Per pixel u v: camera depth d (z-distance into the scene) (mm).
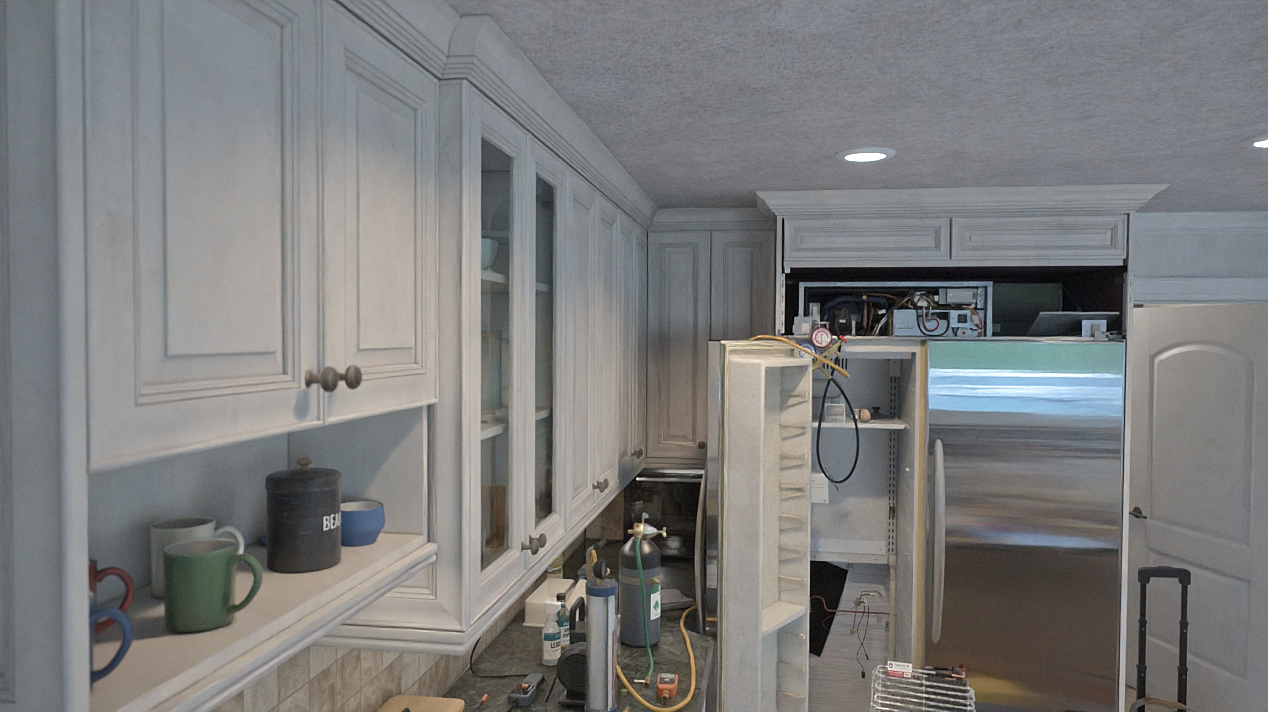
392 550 1381
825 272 3420
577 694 2244
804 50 1572
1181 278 3604
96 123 739
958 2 1342
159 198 818
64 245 704
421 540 1480
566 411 2224
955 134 2219
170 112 825
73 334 712
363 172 1215
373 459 1499
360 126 1205
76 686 719
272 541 1252
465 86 1478
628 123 2125
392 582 1334
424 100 1420
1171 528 4274
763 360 2750
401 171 1339
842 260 3137
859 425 3315
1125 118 2046
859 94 1857
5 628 728
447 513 1506
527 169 1849
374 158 1248
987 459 3079
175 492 1236
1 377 722
